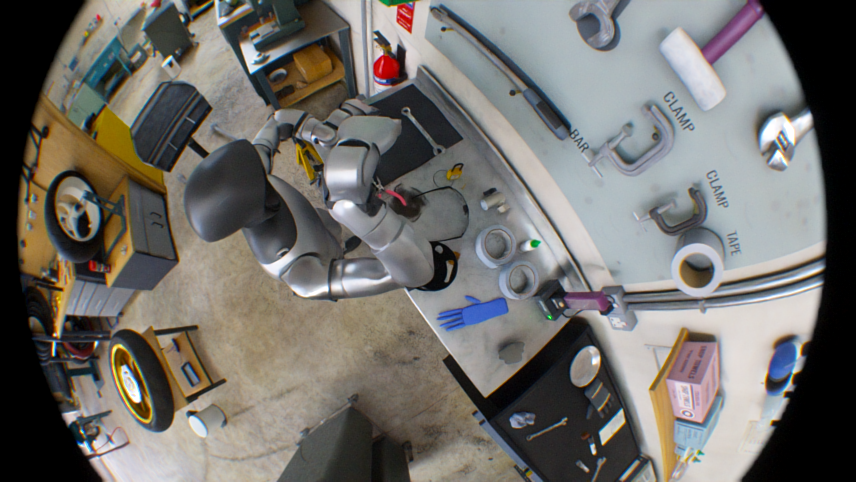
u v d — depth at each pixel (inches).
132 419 28.81
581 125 16.24
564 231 26.91
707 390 8.30
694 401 8.91
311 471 23.25
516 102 20.84
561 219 26.37
